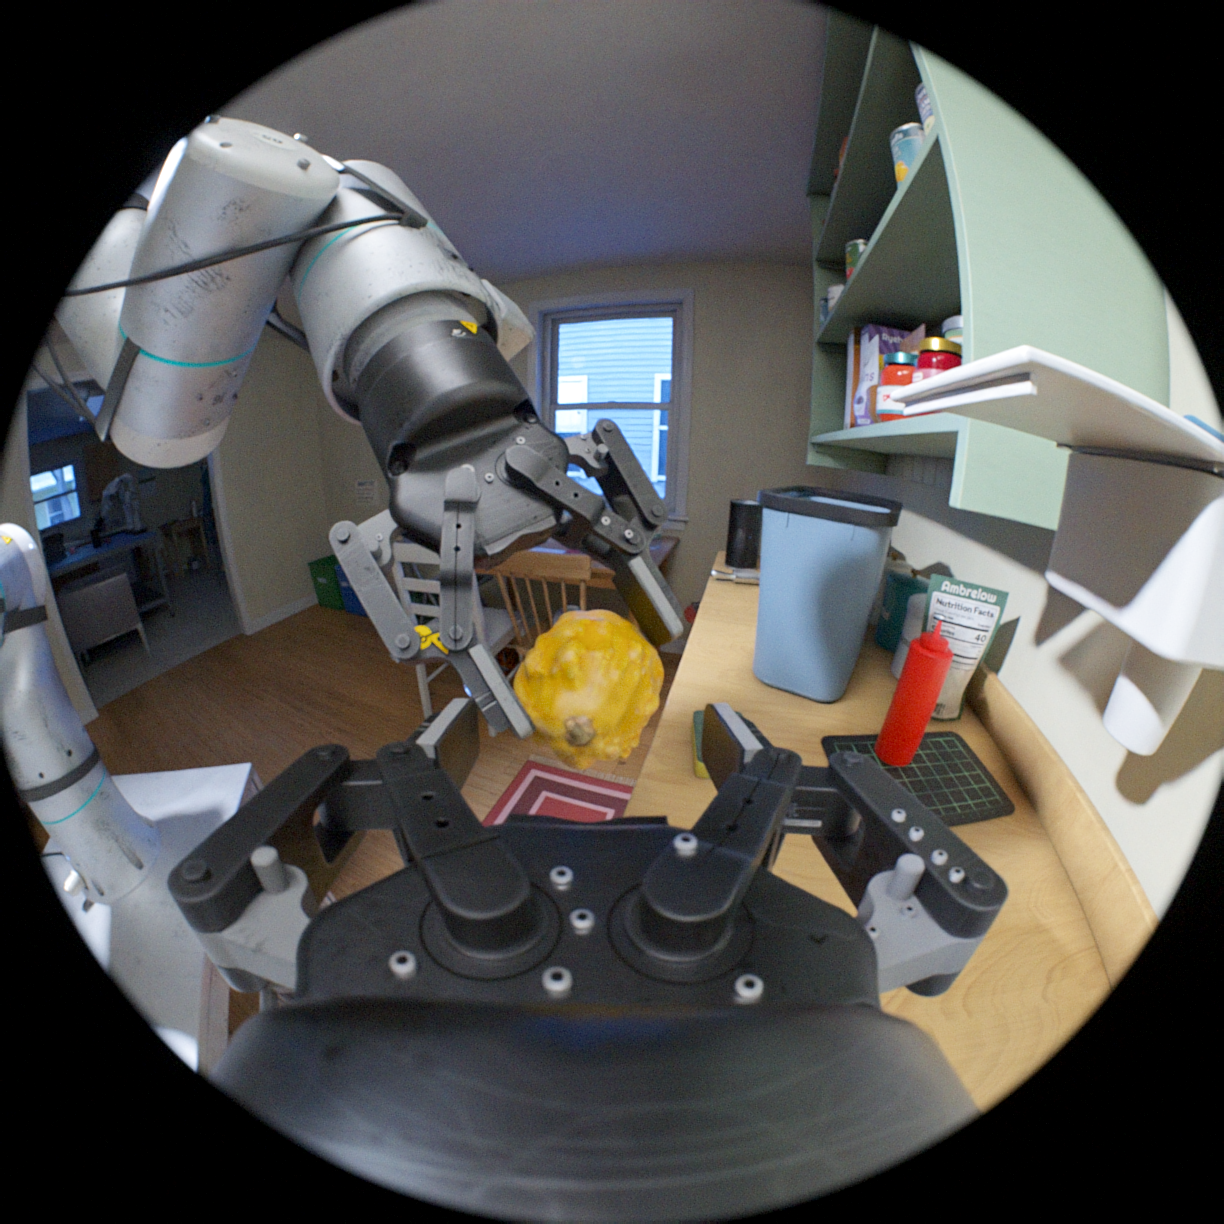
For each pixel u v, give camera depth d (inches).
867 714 21.73
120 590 71.06
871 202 23.58
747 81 20.64
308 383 108.38
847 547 18.95
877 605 33.14
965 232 7.79
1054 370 3.05
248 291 5.08
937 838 2.23
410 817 2.36
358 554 5.43
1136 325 5.79
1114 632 10.54
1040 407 4.74
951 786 15.40
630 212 52.98
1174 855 4.27
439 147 31.23
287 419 104.59
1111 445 4.89
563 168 39.79
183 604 122.46
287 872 2.05
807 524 19.91
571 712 5.85
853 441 30.76
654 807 16.19
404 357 5.51
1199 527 2.71
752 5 10.34
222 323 5.16
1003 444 10.08
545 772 64.74
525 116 27.85
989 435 10.19
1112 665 10.43
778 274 68.57
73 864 6.05
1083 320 7.03
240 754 57.66
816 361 43.84
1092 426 4.36
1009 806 13.32
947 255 15.64
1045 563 16.37
